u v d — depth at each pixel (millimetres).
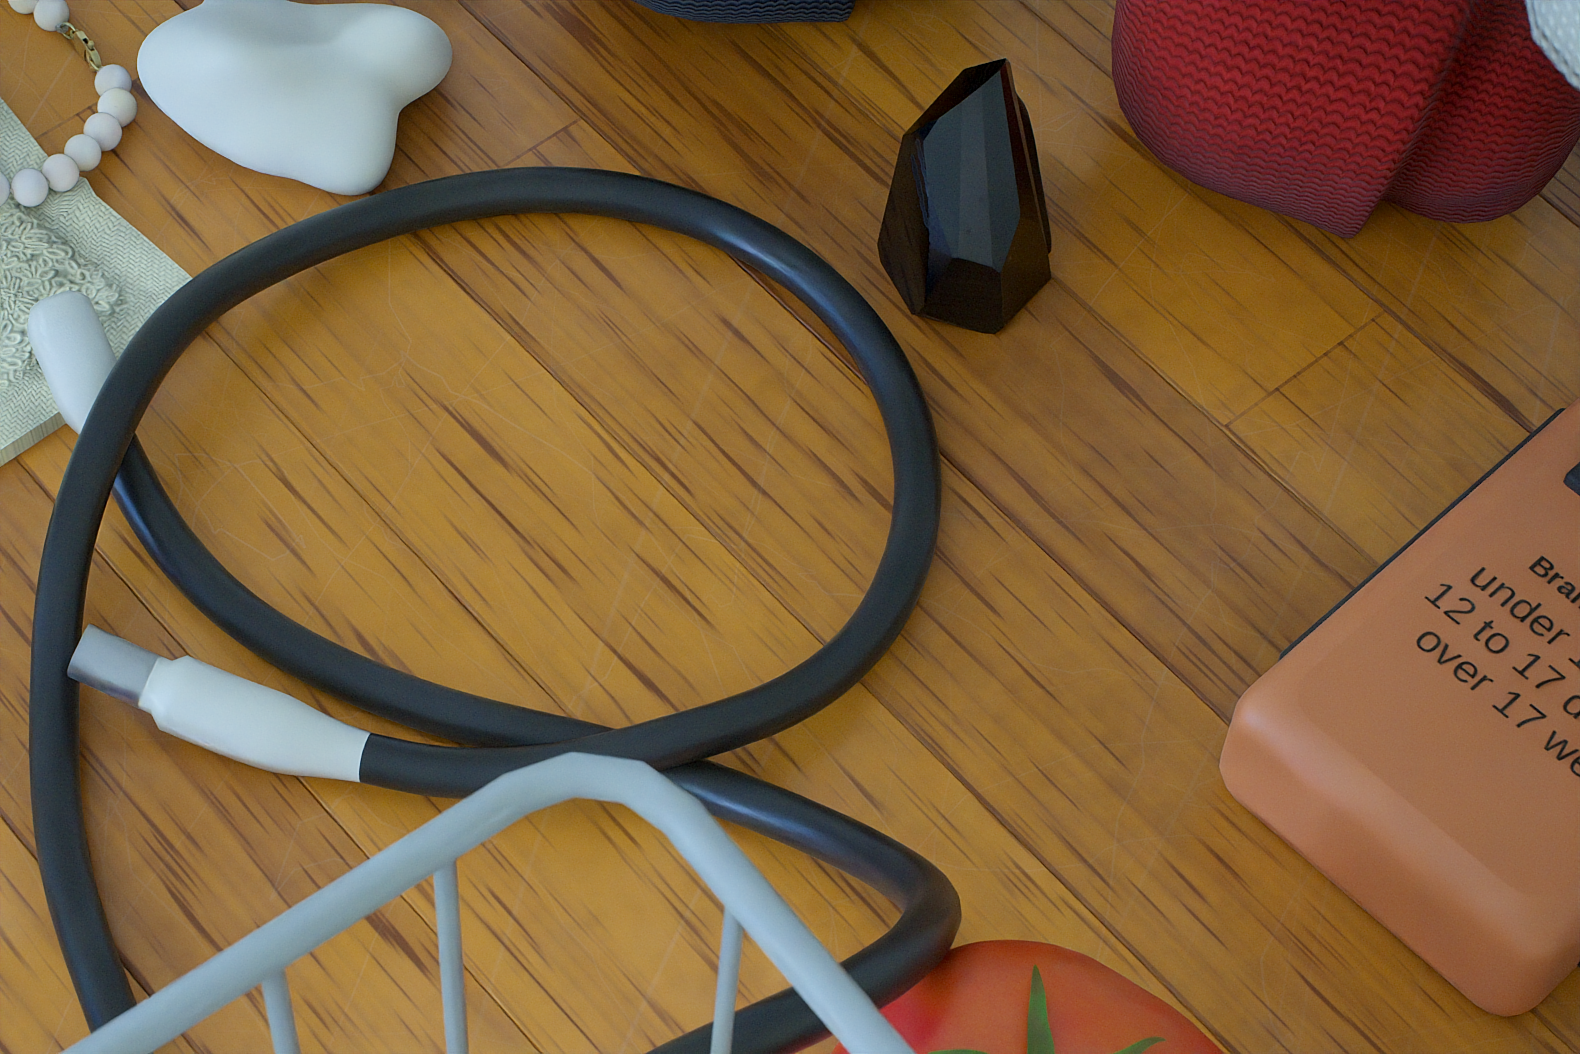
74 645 504
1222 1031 480
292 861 495
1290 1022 481
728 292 550
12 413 533
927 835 497
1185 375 541
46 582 505
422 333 546
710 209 549
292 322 547
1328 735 474
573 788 327
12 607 518
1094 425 536
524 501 529
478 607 518
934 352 544
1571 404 509
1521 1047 478
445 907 332
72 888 483
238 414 538
